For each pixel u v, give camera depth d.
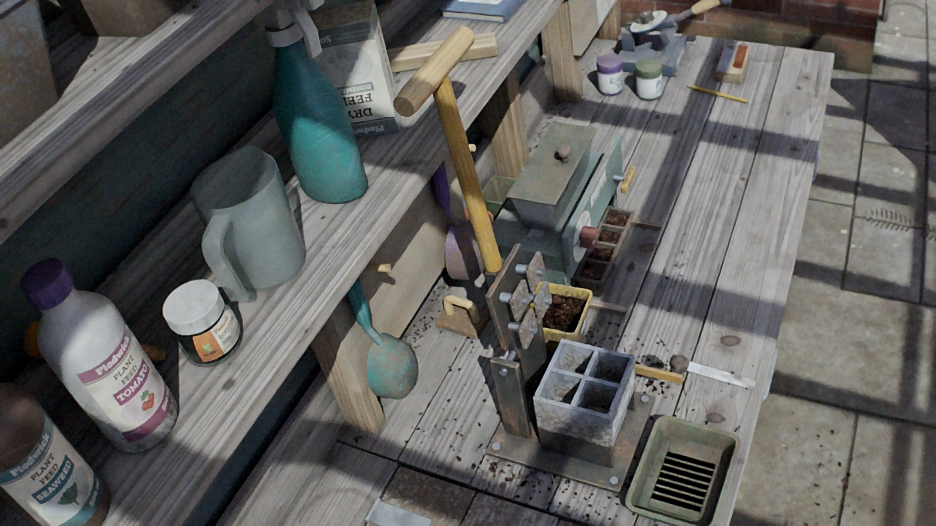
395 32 1.136
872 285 2.368
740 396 1.155
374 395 1.172
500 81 1.036
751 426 1.115
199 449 0.655
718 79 1.757
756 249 1.368
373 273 1.072
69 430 0.688
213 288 0.711
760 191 1.475
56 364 0.576
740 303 1.285
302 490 1.139
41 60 0.486
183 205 0.830
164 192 0.842
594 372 1.097
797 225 1.395
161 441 0.666
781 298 1.279
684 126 1.655
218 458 0.653
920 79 3.123
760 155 1.552
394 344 1.067
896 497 1.856
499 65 1.037
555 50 1.695
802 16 3.164
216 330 0.705
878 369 2.144
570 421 1.053
